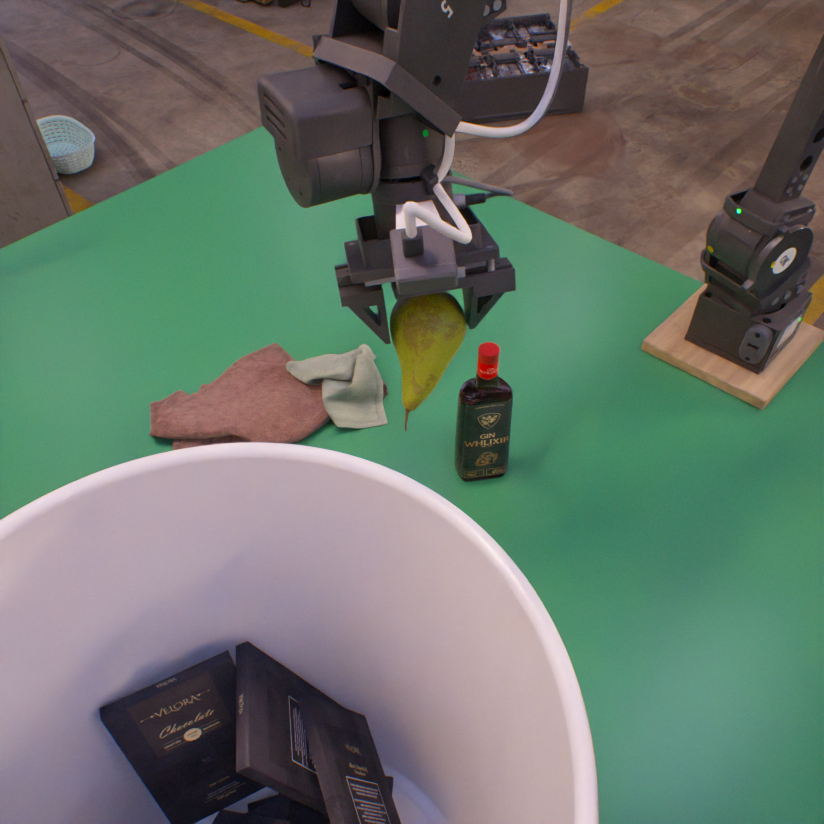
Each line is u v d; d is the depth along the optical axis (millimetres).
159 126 2970
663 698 682
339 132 472
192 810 540
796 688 688
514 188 2660
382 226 545
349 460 390
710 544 786
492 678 407
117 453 878
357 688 563
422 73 459
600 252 1117
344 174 491
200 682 485
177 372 964
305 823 544
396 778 638
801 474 844
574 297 1051
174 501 412
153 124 2980
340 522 425
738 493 828
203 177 1266
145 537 422
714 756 650
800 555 777
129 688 491
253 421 867
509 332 1006
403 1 426
